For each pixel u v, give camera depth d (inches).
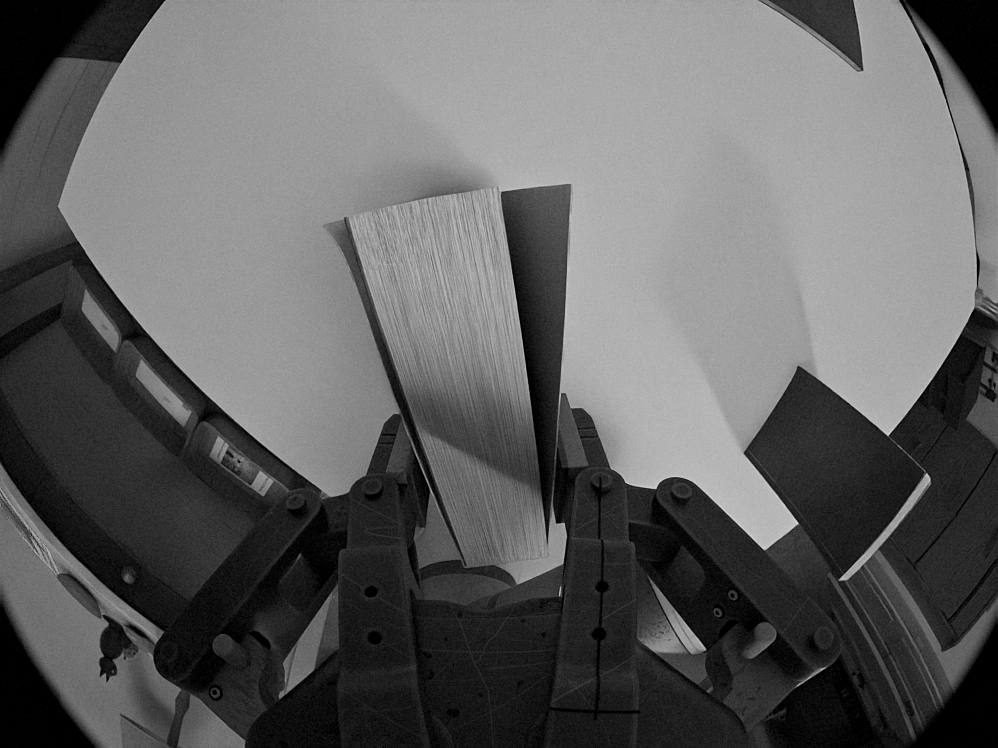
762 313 10.85
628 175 8.83
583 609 2.07
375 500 3.17
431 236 2.81
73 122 12.67
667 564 3.27
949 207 8.38
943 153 7.00
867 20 4.72
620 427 12.44
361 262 2.85
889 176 8.25
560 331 3.37
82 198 6.64
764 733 112.78
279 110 7.23
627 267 10.00
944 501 29.42
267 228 8.71
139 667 14.86
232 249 8.81
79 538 12.48
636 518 3.16
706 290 10.41
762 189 8.95
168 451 33.21
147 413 30.94
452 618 2.27
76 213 6.81
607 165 8.70
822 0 4.77
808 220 9.36
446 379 3.37
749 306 10.71
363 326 10.27
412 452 3.80
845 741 93.56
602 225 9.44
